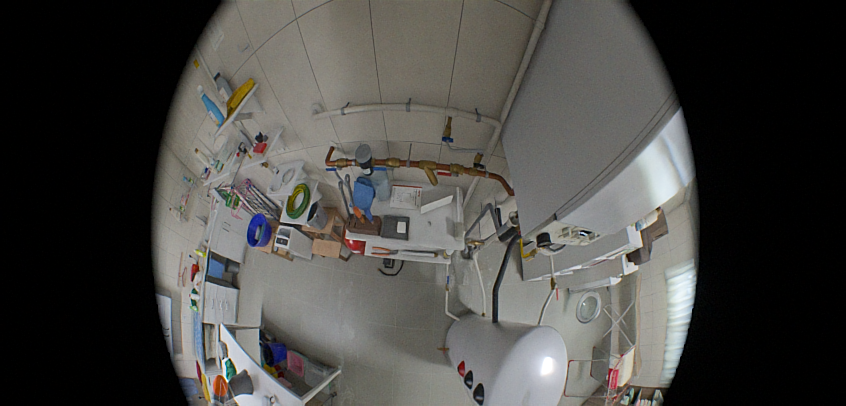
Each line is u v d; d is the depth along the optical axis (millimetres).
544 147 333
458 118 602
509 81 409
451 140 597
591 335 1436
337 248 1495
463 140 705
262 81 282
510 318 1599
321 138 678
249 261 1500
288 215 849
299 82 380
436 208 972
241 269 1422
